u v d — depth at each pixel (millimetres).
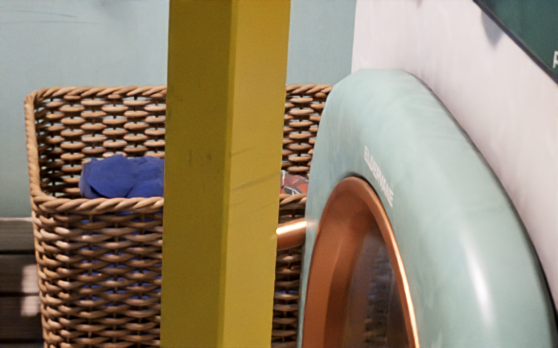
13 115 1495
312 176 962
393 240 741
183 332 533
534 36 645
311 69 1524
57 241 1179
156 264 1203
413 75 860
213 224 507
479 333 623
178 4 490
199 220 511
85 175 1349
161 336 541
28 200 1535
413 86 823
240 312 526
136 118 1440
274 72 501
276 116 509
